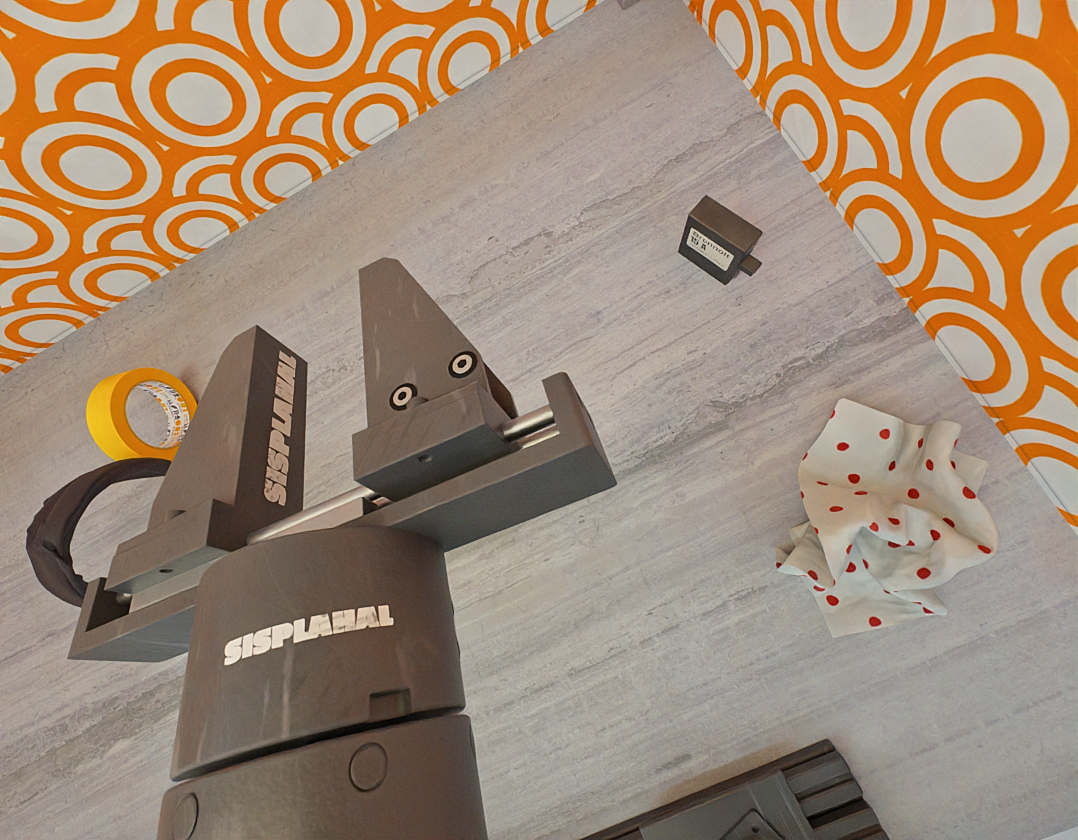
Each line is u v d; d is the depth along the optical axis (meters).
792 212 0.484
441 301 0.547
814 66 0.415
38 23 0.364
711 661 0.442
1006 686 0.396
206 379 0.596
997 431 0.423
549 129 0.550
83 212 0.509
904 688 0.410
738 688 0.434
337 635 0.088
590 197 0.529
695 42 0.530
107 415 0.484
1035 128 0.286
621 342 0.500
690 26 0.534
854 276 0.464
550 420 0.111
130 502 0.593
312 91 0.503
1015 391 0.388
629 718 0.449
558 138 0.547
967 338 0.406
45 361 0.652
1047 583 0.400
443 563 0.119
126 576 0.122
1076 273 0.304
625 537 0.472
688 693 0.442
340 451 0.546
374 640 0.090
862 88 0.381
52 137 0.435
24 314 0.590
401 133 0.590
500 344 0.526
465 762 0.091
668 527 0.465
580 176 0.535
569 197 0.534
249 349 0.163
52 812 0.554
